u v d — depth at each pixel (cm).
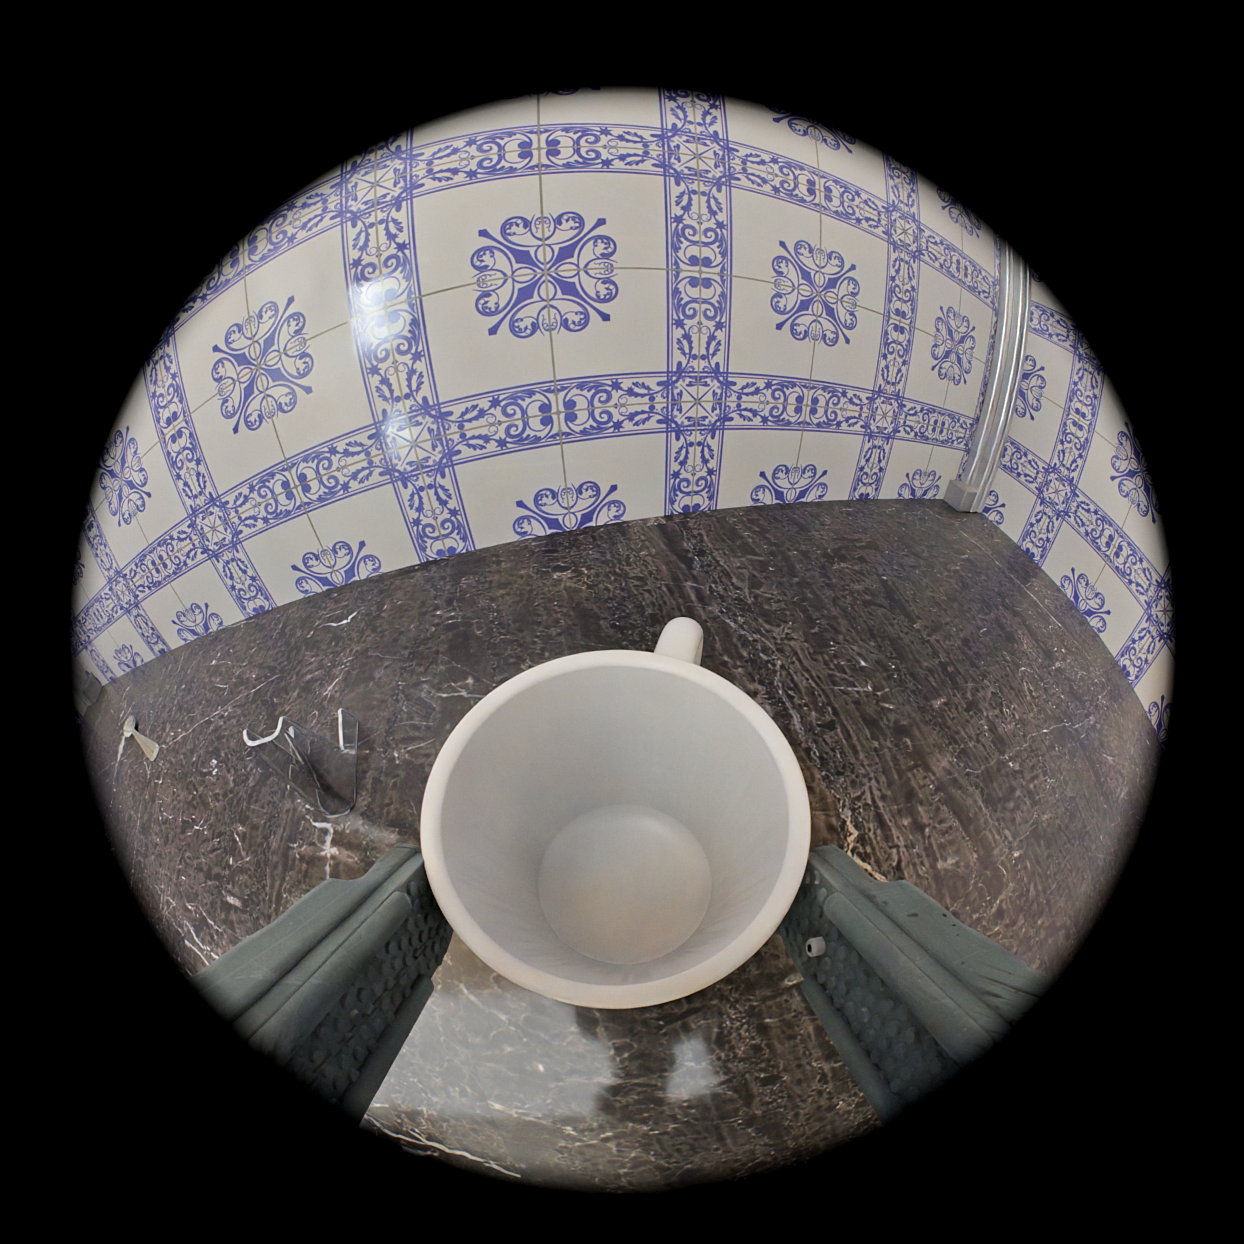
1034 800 15.5
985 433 35.7
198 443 17.4
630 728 12.8
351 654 27.0
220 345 12.9
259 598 30.5
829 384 30.9
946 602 29.2
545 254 19.0
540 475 32.3
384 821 18.3
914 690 23.0
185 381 12.7
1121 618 20.6
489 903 8.3
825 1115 6.4
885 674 24.2
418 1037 10.2
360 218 11.6
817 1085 8.0
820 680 24.2
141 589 21.5
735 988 12.6
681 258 20.8
